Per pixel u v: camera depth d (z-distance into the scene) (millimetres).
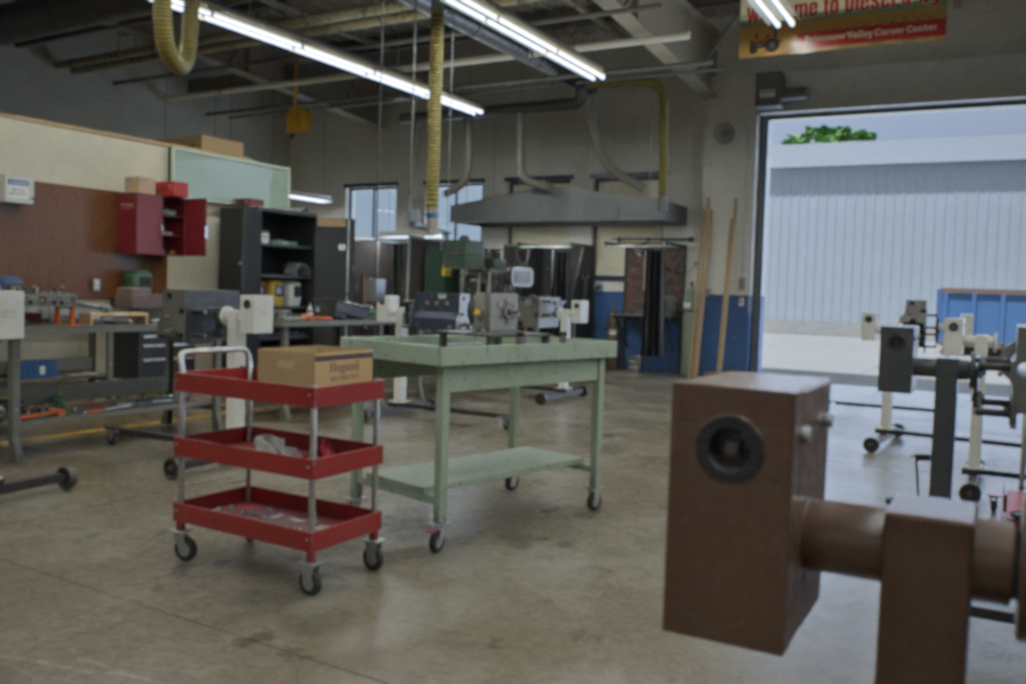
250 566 3542
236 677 2536
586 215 12647
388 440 6580
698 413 781
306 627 2931
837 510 789
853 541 768
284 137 16610
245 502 3879
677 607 795
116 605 3059
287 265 10207
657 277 12331
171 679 2505
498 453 4750
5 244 7721
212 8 8218
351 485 4228
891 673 743
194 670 2571
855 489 5376
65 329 5480
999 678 2684
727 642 773
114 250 8674
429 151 8383
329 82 14428
